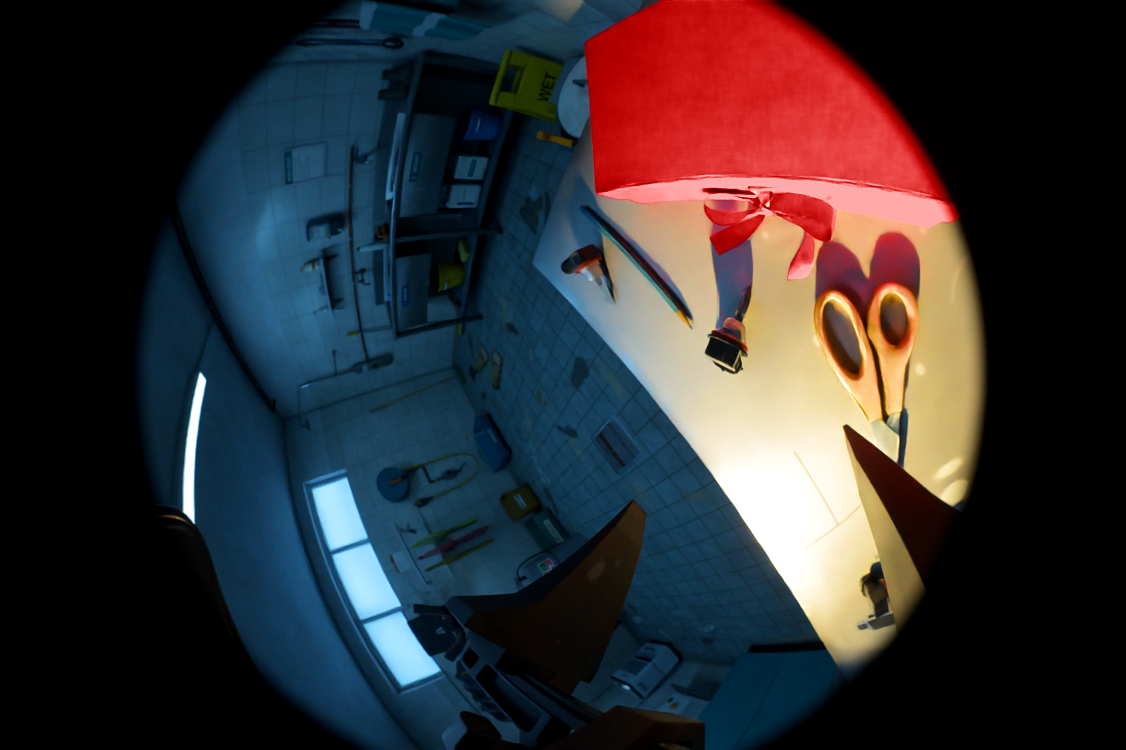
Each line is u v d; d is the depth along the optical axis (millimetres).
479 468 2960
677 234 187
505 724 1064
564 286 306
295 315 1665
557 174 1367
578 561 83
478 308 2597
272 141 640
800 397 142
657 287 211
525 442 2529
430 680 1247
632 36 87
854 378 100
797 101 51
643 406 1378
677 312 203
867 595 69
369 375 2822
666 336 224
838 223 90
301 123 701
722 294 175
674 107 101
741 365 172
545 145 1353
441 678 1270
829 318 114
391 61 741
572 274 291
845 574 101
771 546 167
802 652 547
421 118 951
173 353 495
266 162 705
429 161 1212
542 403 2116
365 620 1428
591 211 245
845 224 86
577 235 269
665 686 1219
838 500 117
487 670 57
